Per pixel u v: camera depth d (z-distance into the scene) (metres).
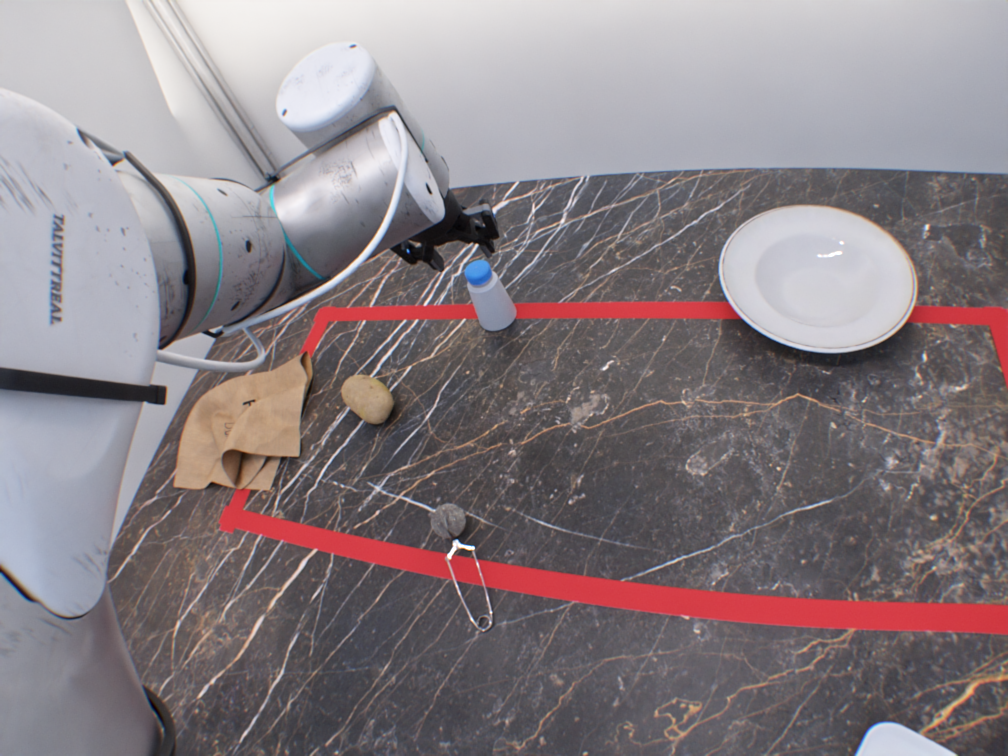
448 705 0.595
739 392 0.719
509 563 0.678
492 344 0.888
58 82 0.731
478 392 0.842
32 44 0.684
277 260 0.383
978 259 0.710
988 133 0.739
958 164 0.804
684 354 0.777
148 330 0.146
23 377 0.096
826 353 0.711
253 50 0.962
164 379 1.000
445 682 0.612
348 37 0.914
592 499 0.696
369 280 1.071
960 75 0.685
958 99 0.715
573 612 0.622
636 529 0.657
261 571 0.767
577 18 0.809
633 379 0.779
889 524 0.562
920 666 0.466
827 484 0.614
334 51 0.454
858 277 0.738
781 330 0.701
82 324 0.120
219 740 0.626
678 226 0.923
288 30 0.916
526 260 0.977
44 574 0.101
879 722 0.450
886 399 0.647
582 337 0.846
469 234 0.721
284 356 1.018
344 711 0.618
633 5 0.769
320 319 1.047
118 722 0.112
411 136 0.521
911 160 0.834
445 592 0.678
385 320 0.992
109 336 0.130
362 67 0.440
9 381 0.092
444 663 0.626
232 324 0.391
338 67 0.445
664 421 0.728
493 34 0.864
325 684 0.645
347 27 0.896
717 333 0.781
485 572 0.679
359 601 0.701
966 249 0.727
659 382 0.764
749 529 0.616
